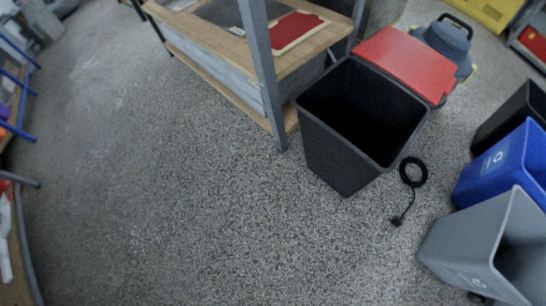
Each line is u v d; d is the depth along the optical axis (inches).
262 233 29.13
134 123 36.31
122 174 31.87
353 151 16.02
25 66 42.36
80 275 23.72
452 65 20.20
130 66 44.08
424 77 18.93
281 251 28.25
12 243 17.21
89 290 22.95
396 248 28.41
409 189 31.85
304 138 23.02
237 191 31.37
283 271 27.18
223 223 29.47
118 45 49.62
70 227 26.98
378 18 26.22
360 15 21.72
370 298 25.71
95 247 26.18
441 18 23.85
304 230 29.44
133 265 25.87
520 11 49.49
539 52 46.16
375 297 25.74
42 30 53.40
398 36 21.62
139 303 23.55
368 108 24.26
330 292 26.13
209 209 30.18
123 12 61.77
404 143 17.34
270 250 28.26
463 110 38.67
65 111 38.95
